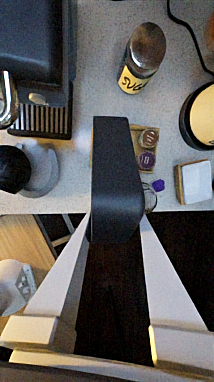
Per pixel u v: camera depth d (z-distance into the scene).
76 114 0.396
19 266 0.605
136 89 0.377
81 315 1.550
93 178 0.113
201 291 1.730
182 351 0.064
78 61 0.378
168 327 0.070
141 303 1.637
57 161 0.395
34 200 0.415
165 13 0.391
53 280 0.104
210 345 0.064
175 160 0.457
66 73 0.157
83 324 1.570
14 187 0.314
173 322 0.074
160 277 0.091
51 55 0.111
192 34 0.403
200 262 1.666
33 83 0.128
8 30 0.104
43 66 0.111
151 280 0.091
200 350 0.063
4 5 0.102
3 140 0.381
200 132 0.397
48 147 0.399
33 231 0.612
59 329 0.083
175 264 1.622
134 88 0.372
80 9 0.363
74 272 0.108
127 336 1.676
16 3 0.103
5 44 0.105
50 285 0.101
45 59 0.110
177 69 0.416
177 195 0.469
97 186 0.108
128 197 0.105
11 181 0.303
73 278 0.106
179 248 1.597
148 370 0.067
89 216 0.155
